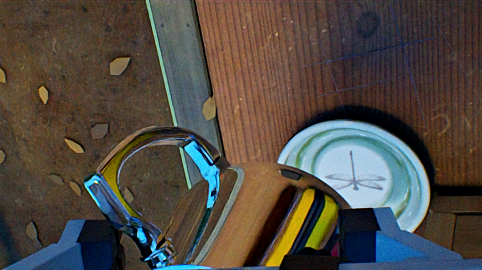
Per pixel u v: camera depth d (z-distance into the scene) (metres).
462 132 0.455
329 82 0.467
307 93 0.476
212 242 0.209
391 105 0.461
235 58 0.480
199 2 0.468
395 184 0.479
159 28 1.400
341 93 0.468
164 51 1.423
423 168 0.451
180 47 1.407
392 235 0.195
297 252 0.212
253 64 0.478
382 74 0.452
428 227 0.442
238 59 0.480
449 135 0.459
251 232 0.213
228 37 0.474
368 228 0.200
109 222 0.207
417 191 0.467
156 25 1.399
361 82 0.460
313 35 0.454
